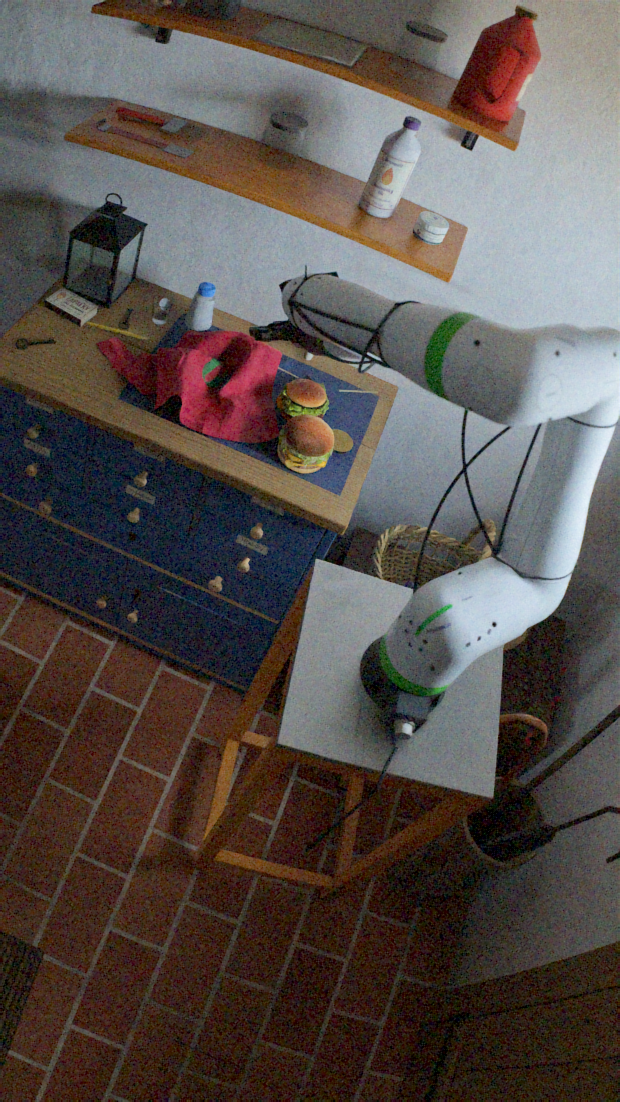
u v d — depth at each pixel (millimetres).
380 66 1202
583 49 1148
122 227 1640
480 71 1122
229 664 2137
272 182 1407
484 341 963
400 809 2212
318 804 2156
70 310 1692
